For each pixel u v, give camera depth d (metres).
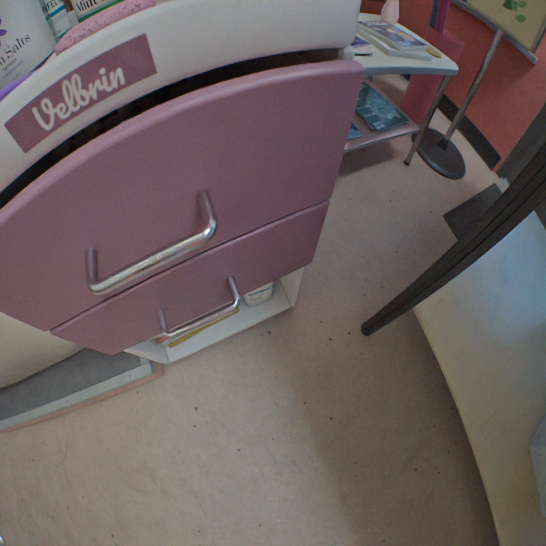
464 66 0.828
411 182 0.877
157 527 0.458
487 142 0.908
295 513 0.487
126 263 0.191
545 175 0.127
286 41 0.113
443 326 0.435
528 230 0.533
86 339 0.257
